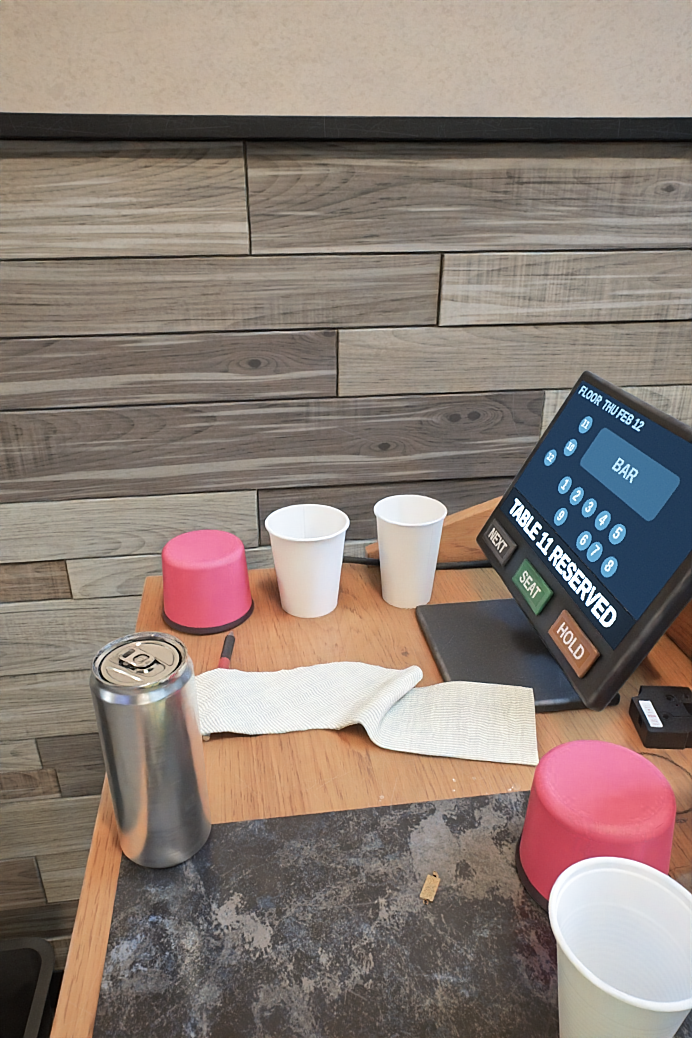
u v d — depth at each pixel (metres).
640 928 0.350
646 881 0.343
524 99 0.817
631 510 0.551
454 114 0.814
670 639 0.680
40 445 0.899
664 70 0.824
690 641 0.648
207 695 0.586
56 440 0.899
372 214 0.838
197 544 0.696
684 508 0.503
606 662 0.515
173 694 0.399
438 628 0.676
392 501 0.736
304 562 0.679
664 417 0.559
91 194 0.790
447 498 1.013
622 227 0.883
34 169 0.773
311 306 0.875
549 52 0.800
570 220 0.871
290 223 0.831
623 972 0.362
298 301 0.871
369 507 1.003
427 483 0.999
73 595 0.995
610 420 0.618
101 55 0.747
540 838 0.420
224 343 0.880
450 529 0.795
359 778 0.524
